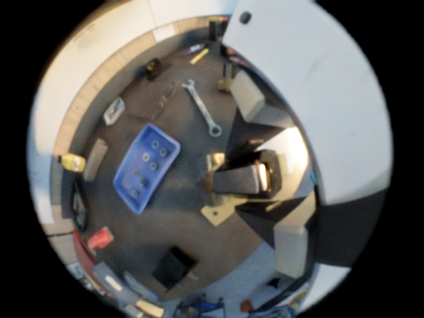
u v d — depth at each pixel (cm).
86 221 16.1
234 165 6.3
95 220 18.0
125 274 11.3
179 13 15.8
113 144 24.5
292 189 20.4
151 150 23.2
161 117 25.6
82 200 17.0
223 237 18.6
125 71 25.2
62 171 13.2
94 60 9.5
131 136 24.7
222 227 19.2
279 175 6.9
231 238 18.4
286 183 20.8
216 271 15.7
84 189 20.7
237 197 6.8
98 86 19.3
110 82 22.6
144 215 19.8
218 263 16.5
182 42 34.4
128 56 21.7
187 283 14.0
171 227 19.3
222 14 27.6
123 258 15.0
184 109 25.9
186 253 17.5
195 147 23.4
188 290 12.8
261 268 76.1
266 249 85.8
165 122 25.2
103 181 21.7
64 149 13.6
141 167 22.3
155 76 30.0
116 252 15.4
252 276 72.4
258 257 83.2
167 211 20.2
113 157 23.5
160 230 19.0
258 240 17.8
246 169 5.1
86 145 25.3
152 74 30.5
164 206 20.5
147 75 31.4
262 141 5.4
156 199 20.9
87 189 20.8
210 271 15.7
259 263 79.7
